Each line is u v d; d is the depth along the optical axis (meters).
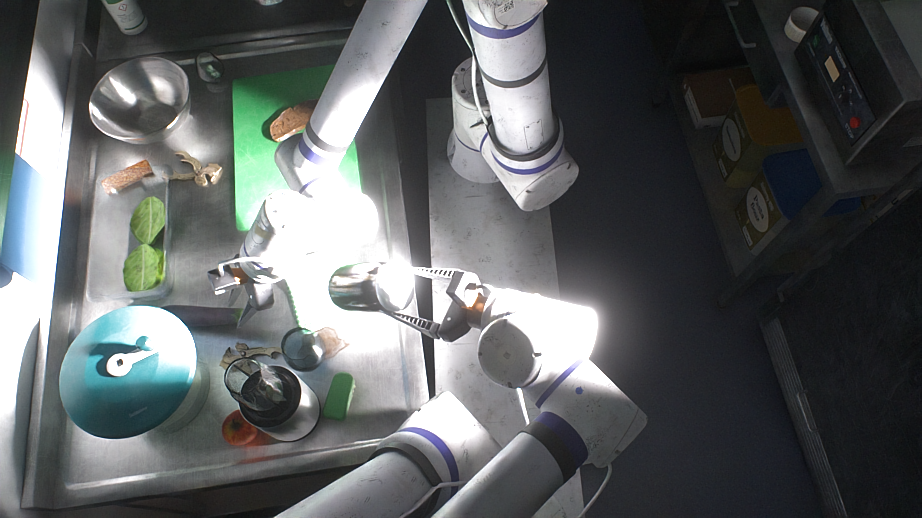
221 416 1.370
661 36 2.624
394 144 1.625
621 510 2.123
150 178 1.604
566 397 0.884
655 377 2.296
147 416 1.200
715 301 2.406
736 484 2.150
